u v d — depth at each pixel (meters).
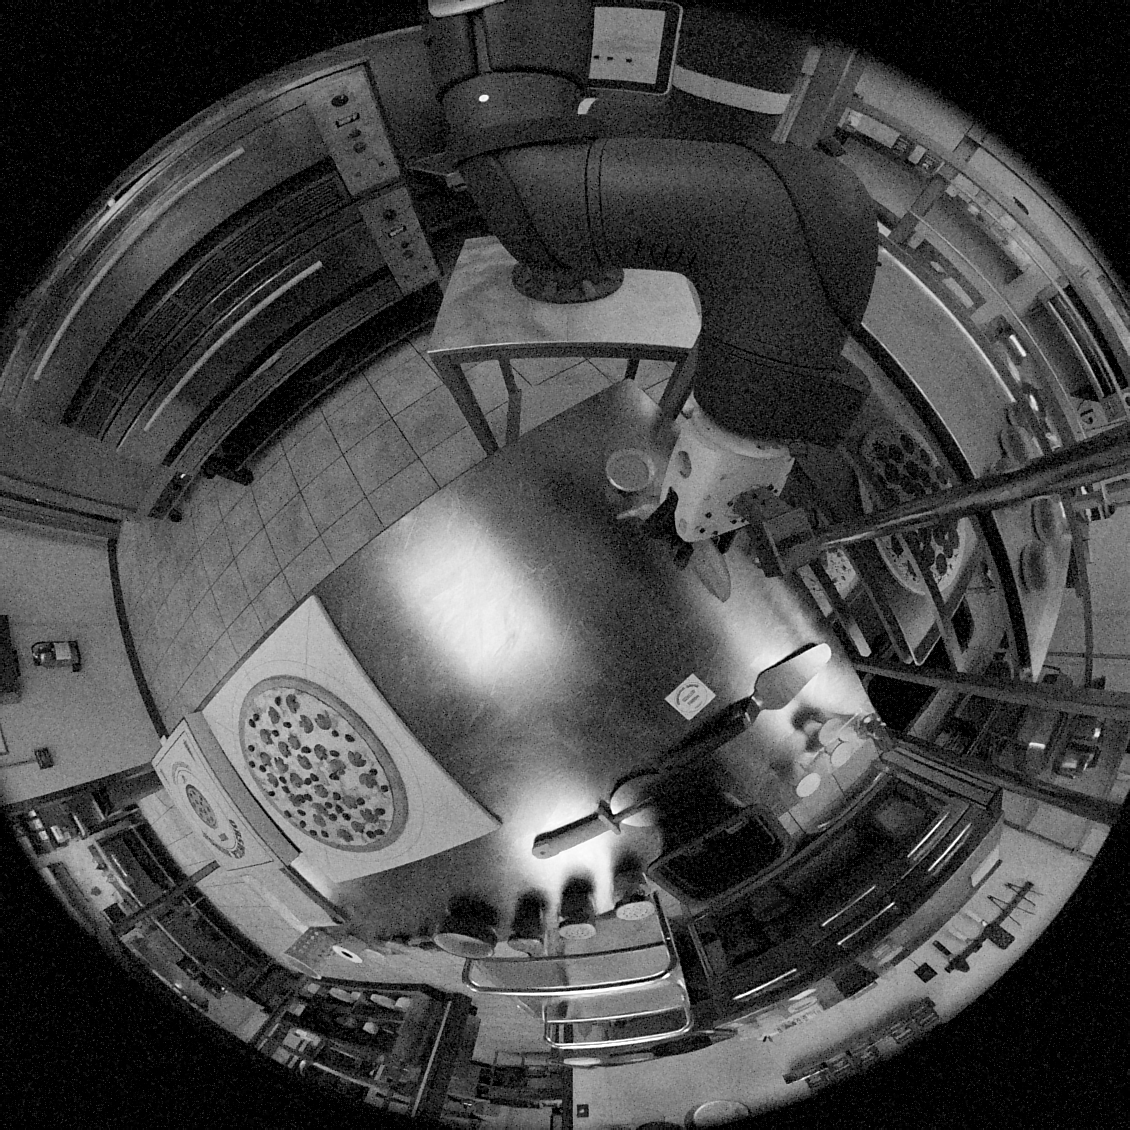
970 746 0.862
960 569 0.425
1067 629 0.686
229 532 1.374
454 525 0.442
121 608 1.275
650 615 0.429
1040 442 0.093
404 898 0.367
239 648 1.302
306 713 0.391
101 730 0.643
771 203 0.066
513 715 0.415
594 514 0.443
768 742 0.407
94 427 0.379
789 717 0.411
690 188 0.072
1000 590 0.190
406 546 0.439
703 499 0.228
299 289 0.698
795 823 1.196
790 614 0.428
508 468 0.451
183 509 1.396
